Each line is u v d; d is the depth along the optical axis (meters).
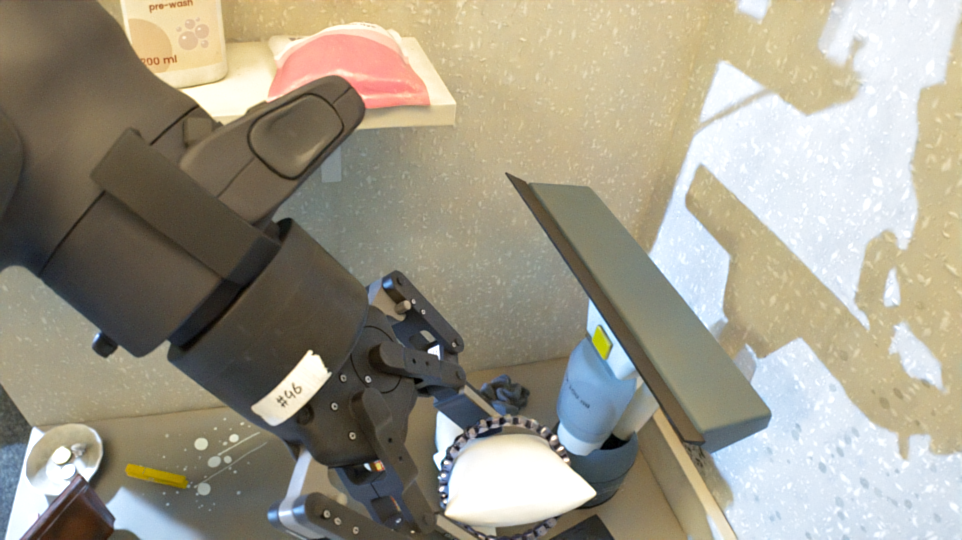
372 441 0.225
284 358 0.194
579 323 0.735
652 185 0.610
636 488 0.618
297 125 0.187
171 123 0.170
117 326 0.173
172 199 0.158
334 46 0.326
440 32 0.436
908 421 0.335
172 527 0.521
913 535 0.329
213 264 0.170
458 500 0.251
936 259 0.310
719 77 0.490
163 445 0.592
